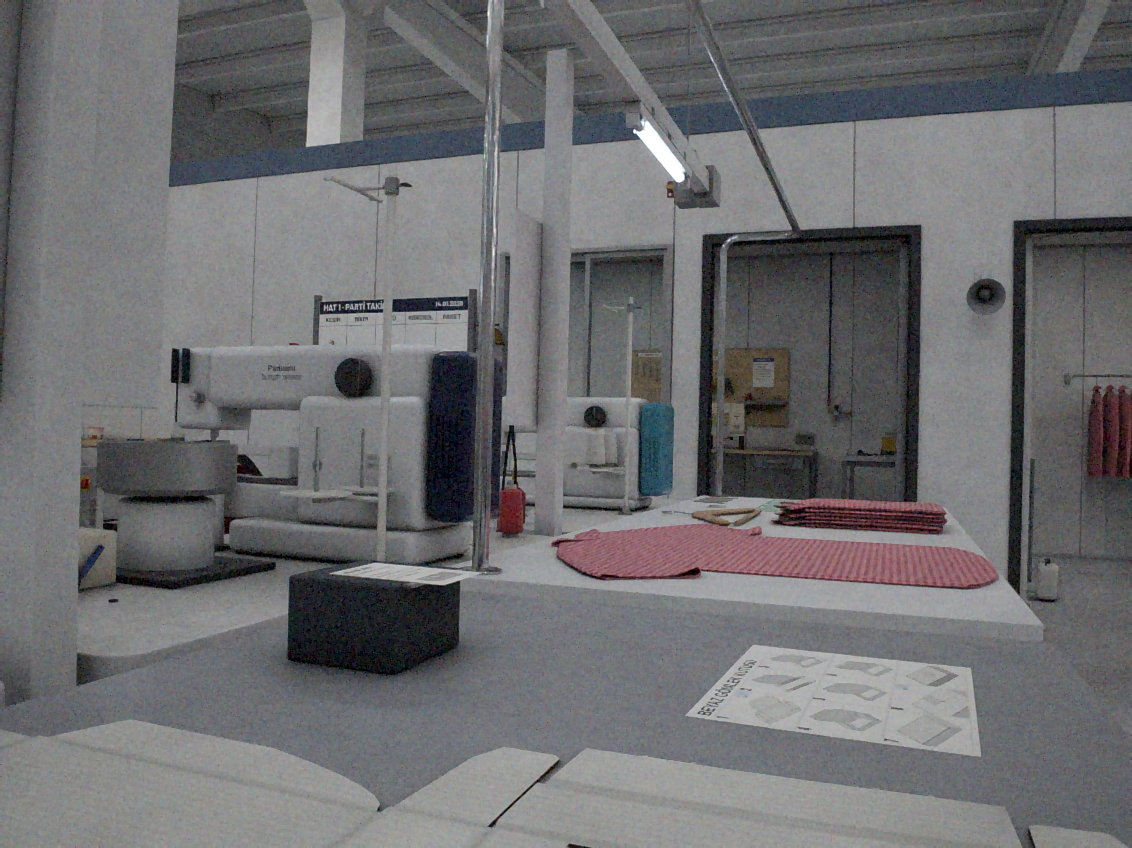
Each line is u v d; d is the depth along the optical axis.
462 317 5.483
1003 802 0.494
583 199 5.351
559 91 2.001
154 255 0.953
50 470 0.781
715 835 0.444
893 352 8.326
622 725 0.623
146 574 1.228
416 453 1.441
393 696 0.676
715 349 8.901
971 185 4.595
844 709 0.668
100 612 1.025
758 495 8.738
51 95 0.772
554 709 0.656
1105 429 7.404
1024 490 4.574
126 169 0.913
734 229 5.029
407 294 5.761
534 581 1.227
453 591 0.829
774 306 8.723
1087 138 4.403
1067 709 0.673
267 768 0.515
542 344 2.001
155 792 0.473
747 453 8.083
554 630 0.923
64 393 0.793
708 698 0.691
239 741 0.558
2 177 0.780
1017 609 1.088
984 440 4.550
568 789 0.500
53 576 0.785
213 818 0.444
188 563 1.285
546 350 1.998
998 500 4.519
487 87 1.301
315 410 1.508
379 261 5.840
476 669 0.762
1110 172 4.363
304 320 6.038
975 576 1.329
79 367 0.808
